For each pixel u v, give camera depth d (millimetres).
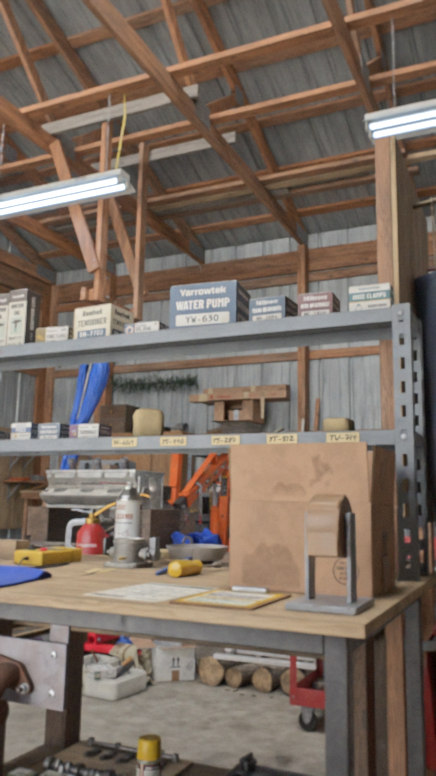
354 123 5737
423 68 4277
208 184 6592
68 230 6958
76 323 1817
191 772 2104
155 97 4751
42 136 5027
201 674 3887
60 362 1988
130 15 5158
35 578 1225
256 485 1184
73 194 4670
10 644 1243
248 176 5551
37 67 5714
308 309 1549
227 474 5798
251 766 1997
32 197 4660
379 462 1152
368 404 6486
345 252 6785
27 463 7643
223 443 1545
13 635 2246
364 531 1098
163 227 6668
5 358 2031
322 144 5990
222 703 3516
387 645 1513
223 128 5952
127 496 1684
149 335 1678
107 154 4944
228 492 5769
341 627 860
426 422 1794
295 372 6847
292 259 7016
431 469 1755
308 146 6038
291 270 7001
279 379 6908
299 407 6583
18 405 7714
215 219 7096
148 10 5099
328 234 6937
